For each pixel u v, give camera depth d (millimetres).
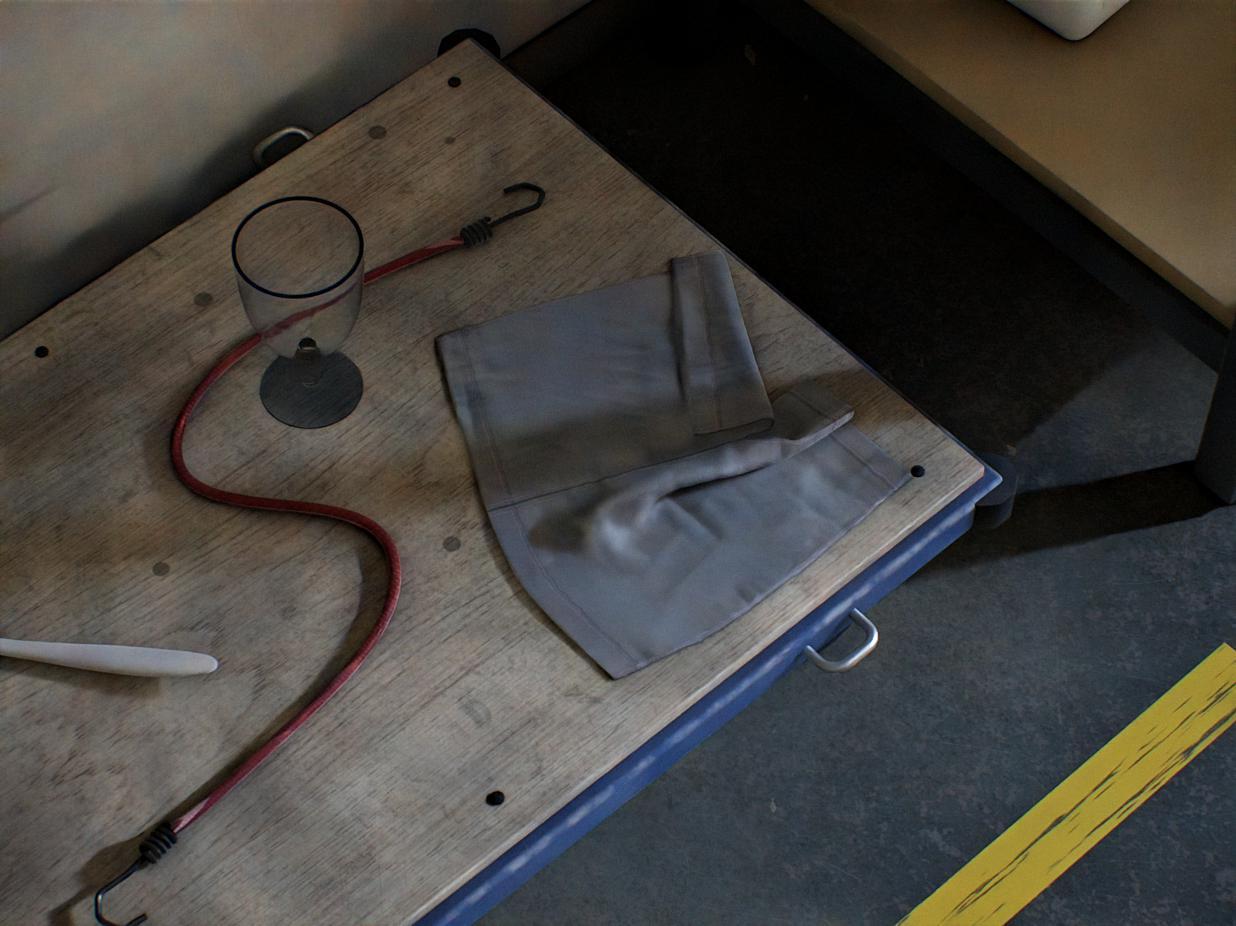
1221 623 2350
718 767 2272
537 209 2310
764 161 2606
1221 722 2300
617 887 2214
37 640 2087
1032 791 2264
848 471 2175
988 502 2182
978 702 2307
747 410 2191
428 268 2276
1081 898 2214
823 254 2550
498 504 2154
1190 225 2325
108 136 2286
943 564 2377
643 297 2261
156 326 2241
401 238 2292
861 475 2173
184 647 2086
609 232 2298
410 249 2286
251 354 2228
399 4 2438
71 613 2100
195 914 1972
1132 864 2230
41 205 2281
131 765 2033
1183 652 2334
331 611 2104
